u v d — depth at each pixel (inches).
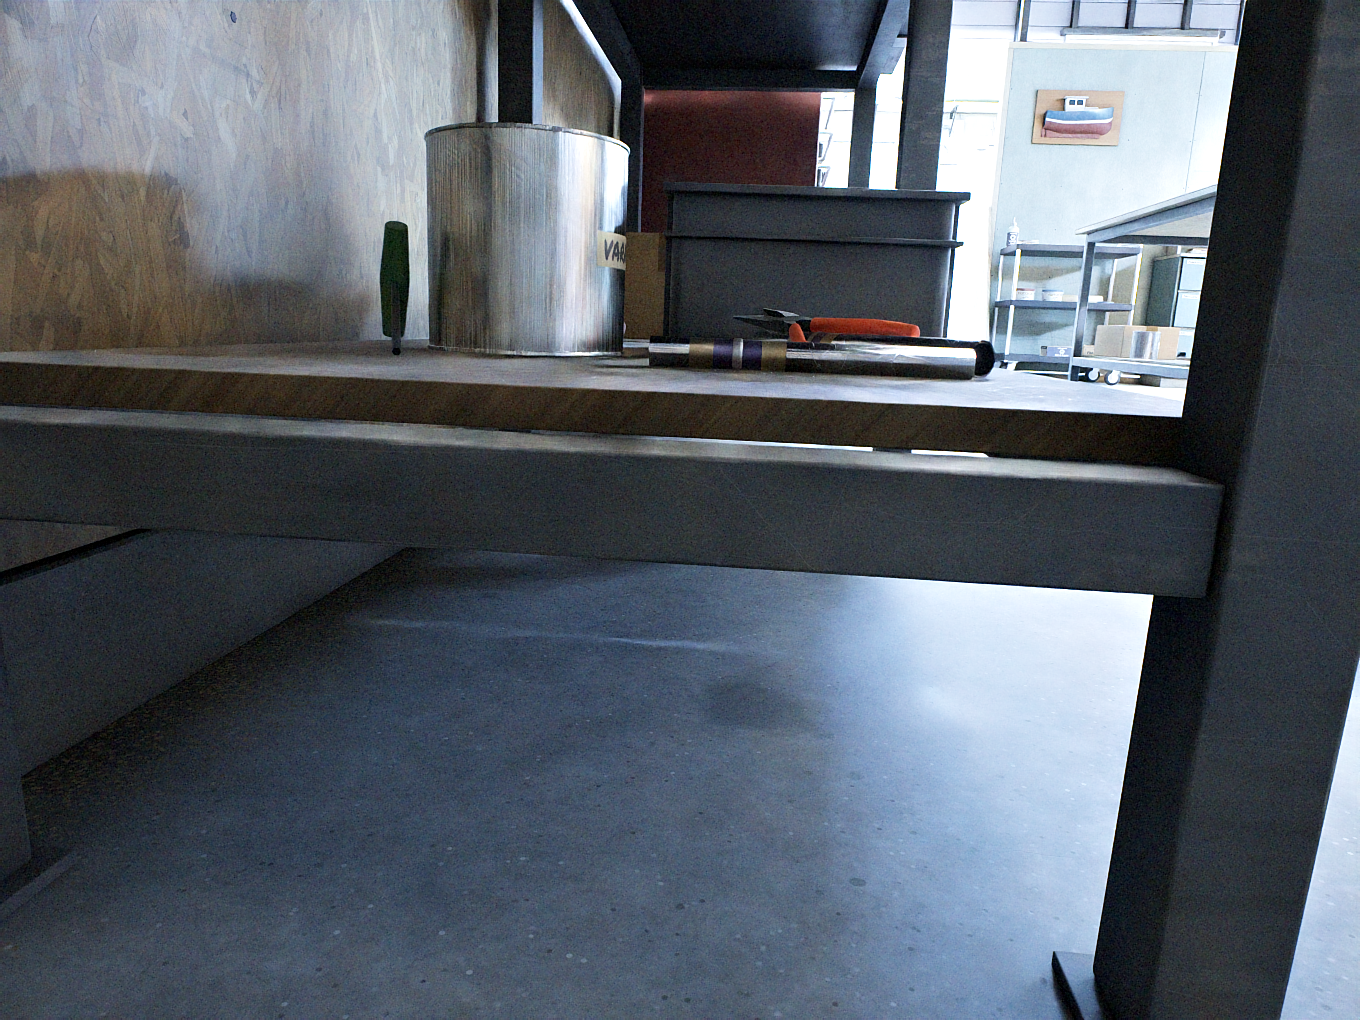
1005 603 37.10
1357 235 10.62
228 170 26.41
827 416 13.74
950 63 343.54
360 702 25.20
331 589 34.79
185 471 13.04
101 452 13.12
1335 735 11.89
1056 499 11.83
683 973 15.16
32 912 15.94
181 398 14.77
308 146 30.79
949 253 31.56
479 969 15.05
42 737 20.88
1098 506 11.79
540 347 25.51
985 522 11.99
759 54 78.07
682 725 24.59
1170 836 12.56
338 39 32.36
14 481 13.36
